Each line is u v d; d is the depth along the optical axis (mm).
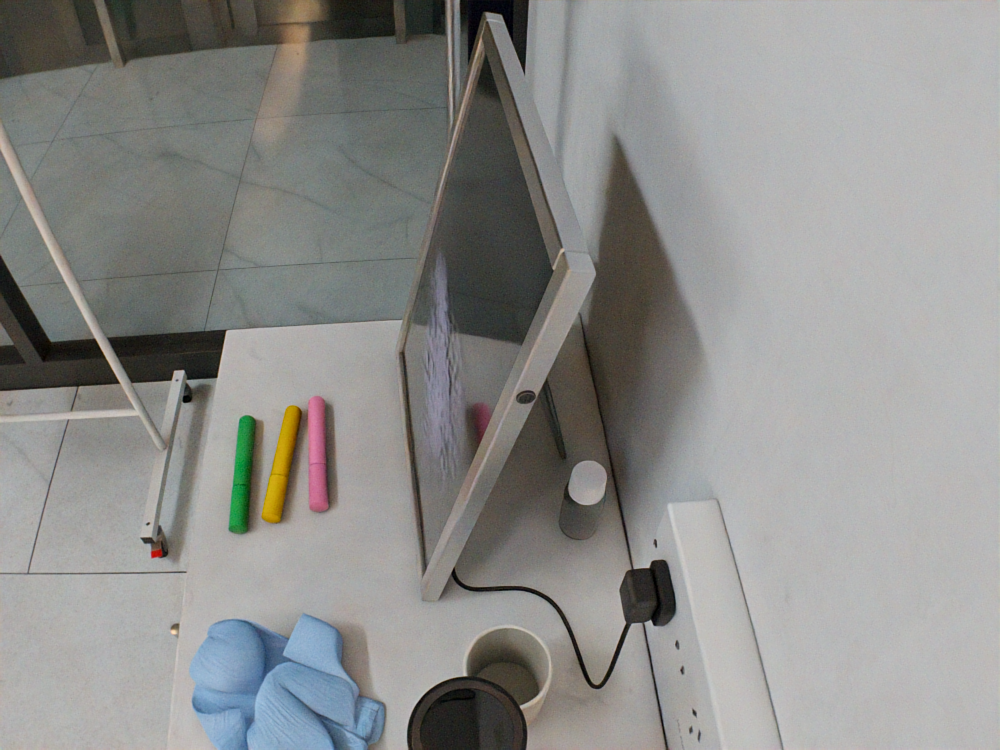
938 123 224
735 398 426
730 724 373
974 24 198
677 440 542
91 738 1269
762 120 362
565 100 906
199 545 689
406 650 635
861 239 281
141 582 1481
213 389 1805
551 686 618
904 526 260
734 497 434
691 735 418
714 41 413
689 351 505
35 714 1285
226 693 581
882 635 275
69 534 1539
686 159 483
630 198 633
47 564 1490
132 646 1393
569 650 639
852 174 283
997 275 203
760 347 387
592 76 745
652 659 636
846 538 304
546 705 608
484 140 542
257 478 738
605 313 761
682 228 502
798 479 349
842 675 306
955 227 222
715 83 419
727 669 392
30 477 1624
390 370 829
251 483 734
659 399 584
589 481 644
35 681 1327
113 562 1505
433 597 656
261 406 794
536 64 1131
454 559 601
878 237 268
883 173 261
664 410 572
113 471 1646
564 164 945
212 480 734
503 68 494
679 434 537
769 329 375
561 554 697
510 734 378
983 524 215
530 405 451
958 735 222
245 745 560
